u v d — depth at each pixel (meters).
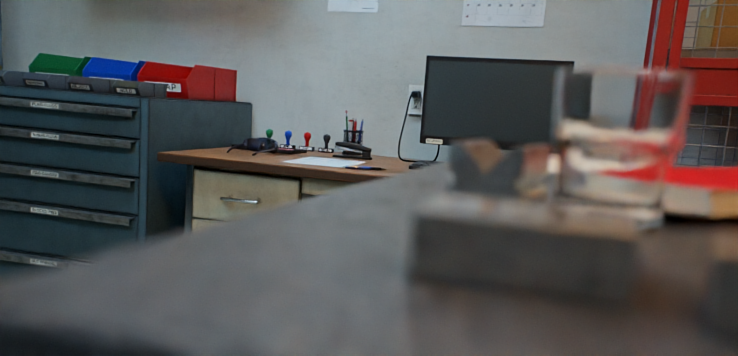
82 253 2.472
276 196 2.220
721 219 0.450
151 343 0.177
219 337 0.181
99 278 0.229
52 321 0.188
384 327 0.197
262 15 2.943
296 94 2.932
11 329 0.188
